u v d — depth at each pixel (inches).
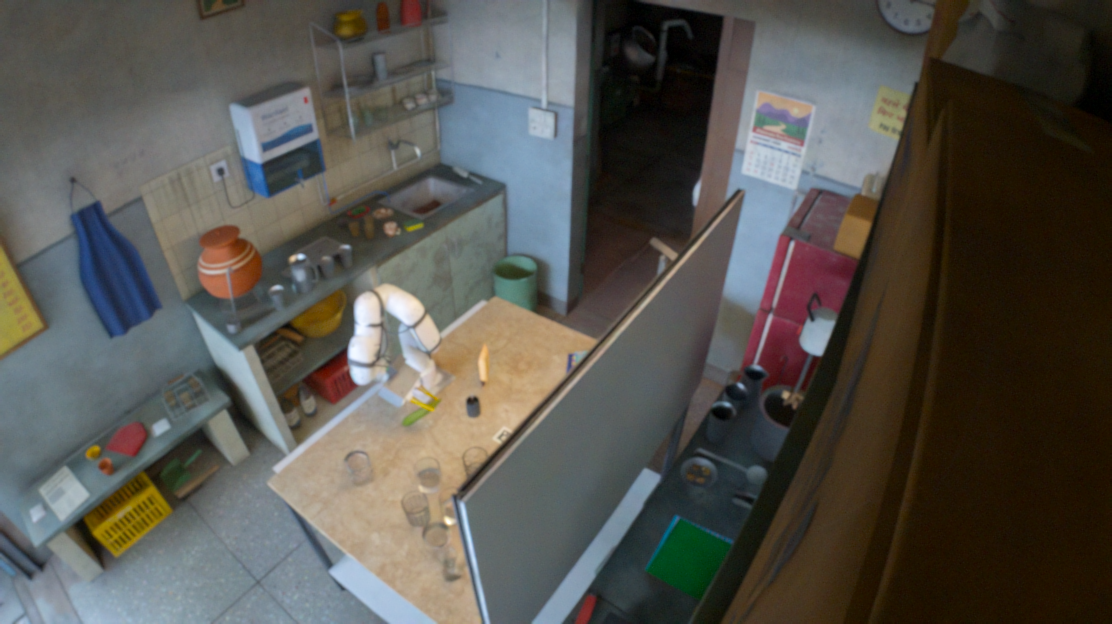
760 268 109.93
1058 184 6.46
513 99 123.58
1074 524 2.40
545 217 136.93
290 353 111.72
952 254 4.69
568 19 105.08
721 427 74.16
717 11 88.12
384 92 122.84
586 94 117.98
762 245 107.07
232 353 96.89
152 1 72.48
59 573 82.58
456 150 142.52
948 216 5.38
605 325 148.38
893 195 18.37
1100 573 2.12
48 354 77.82
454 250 131.32
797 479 10.20
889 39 74.32
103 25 67.34
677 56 278.09
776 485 13.57
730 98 145.04
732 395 79.69
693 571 61.31
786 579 4.62
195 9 79.51
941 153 7.26
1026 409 3.14
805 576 3.79
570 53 109.10
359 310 67.77
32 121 63.56
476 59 123.33
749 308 116.27
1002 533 2.44
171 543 92.76
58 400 81.49
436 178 140.21
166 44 78.00
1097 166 7.49
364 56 114.35
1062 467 2.73
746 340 120.87
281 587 88.87
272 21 92.96
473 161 141.08
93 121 72.57
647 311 47.72
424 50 127.73
